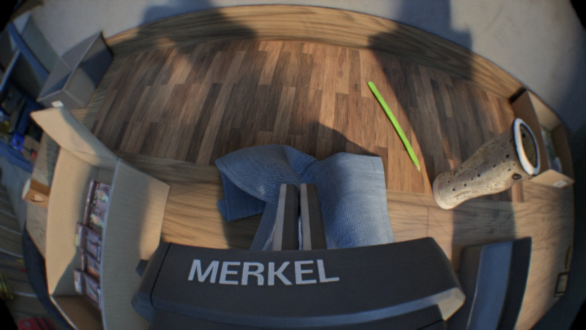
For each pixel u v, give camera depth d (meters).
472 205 0.289
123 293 0.182
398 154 0.322
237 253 0.060
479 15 0.221
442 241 0.274
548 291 0.164
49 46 0.299
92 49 0.336
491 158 0.165
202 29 0.402
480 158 0.185
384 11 0.313
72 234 0.236
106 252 0.170
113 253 0.181
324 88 0.363
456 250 0.267
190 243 0.286
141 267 0.064
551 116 0.279
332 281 0.051
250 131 0.339
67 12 0.210
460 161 0.315
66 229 0.220
